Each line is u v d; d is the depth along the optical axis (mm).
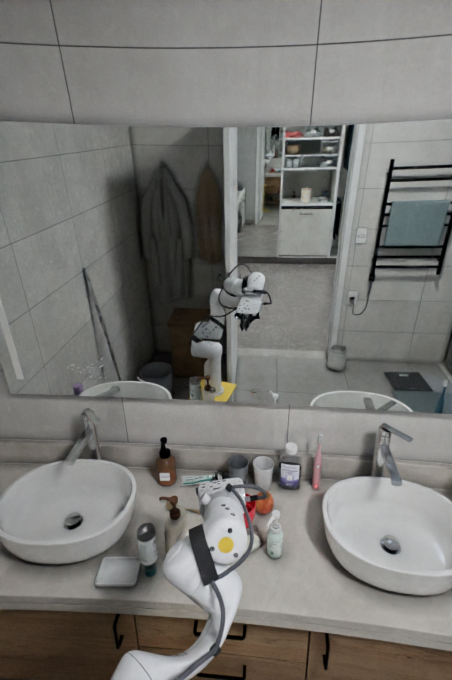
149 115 1084
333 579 1242
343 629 1166
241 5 975
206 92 1051
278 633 1243
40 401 1541
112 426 1569
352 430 1483
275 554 1277
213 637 685
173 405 1501
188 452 1569
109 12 1003
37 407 1555
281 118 1062
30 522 1396
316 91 1032
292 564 1278
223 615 674
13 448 1627
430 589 1155
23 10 1019
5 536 1227
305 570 1263
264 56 1010
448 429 1444
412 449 1496
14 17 1026
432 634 1135
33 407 1556
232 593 717
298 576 1247
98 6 1000
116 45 1028
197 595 708
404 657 1230
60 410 1553
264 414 1485
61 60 1052
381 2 955
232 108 1061
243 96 1048
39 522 1397
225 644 1289
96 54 1040
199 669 657
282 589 1215
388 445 1386
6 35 1043
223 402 1476
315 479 1499
